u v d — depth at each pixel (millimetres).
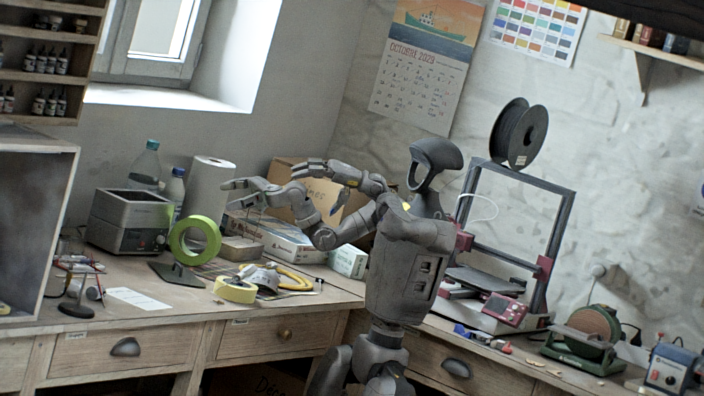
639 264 5571
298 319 5135
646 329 5558
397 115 5997
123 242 5040
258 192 5115
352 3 5992
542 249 5735
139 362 4625
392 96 6007
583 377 5122
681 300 5501
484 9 5833
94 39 4966
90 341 4446
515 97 5788
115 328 4506
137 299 4672
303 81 5914
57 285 4604
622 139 5600
